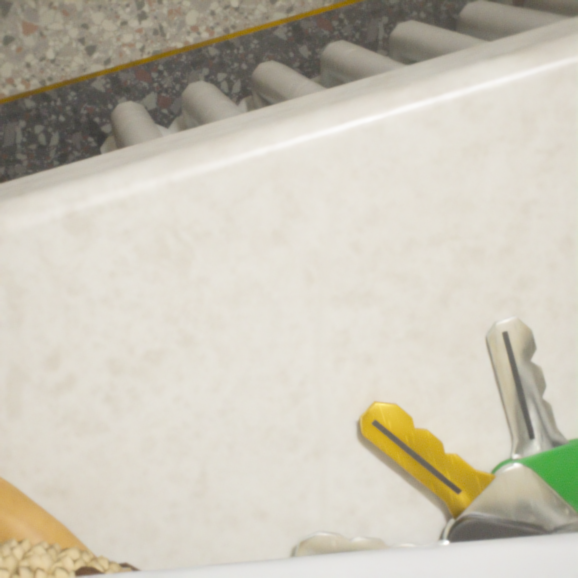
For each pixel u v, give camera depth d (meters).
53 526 0.301
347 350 0.313
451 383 0.317
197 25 1.238
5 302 0.301
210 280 0.305
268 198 0.304
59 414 0.307
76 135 1.243
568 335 0.319
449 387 0.317
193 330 0.307
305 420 0.314
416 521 0.323
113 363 0.306
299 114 0.306
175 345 0.307
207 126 0.320
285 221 0.305
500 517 0.320
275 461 0.315
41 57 1.226
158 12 1.232
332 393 0.314
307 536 0.314
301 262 0.307
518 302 0.316
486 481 0.318
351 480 0.319
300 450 0.316
